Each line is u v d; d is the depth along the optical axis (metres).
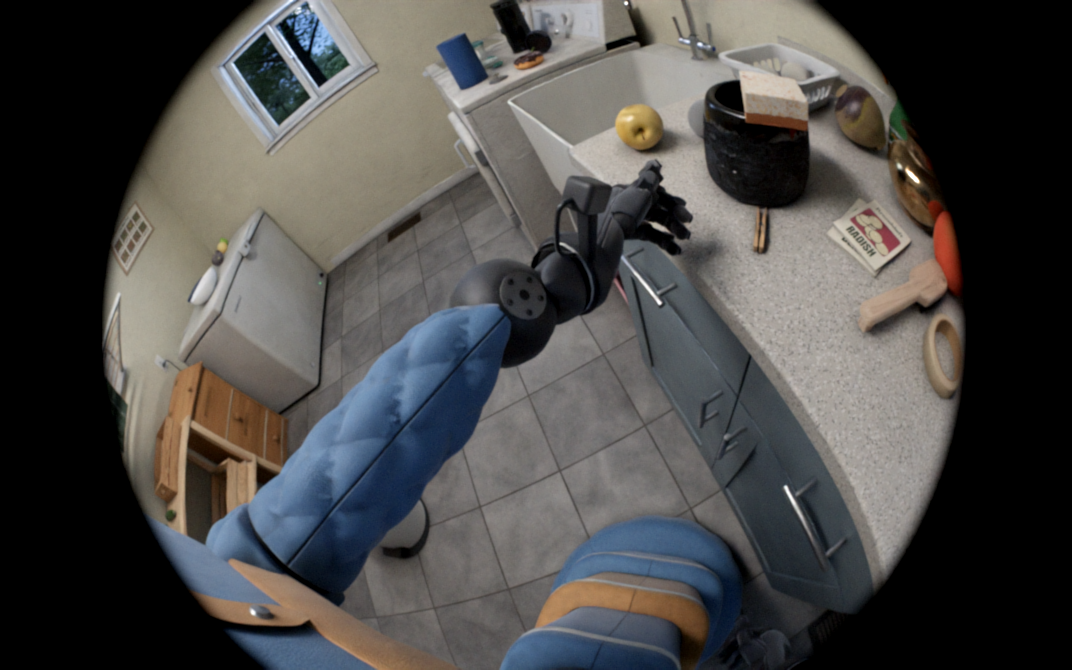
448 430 0.183
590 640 0.264
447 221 2.346
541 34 0.985
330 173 2.153
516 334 0.216
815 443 0.254
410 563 1.200
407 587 1.142
